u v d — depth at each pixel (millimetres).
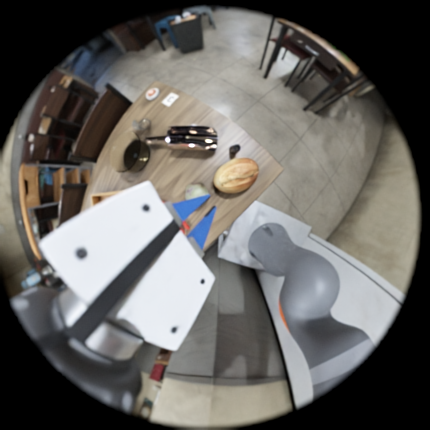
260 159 343
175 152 369
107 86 195
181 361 256
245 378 164
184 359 261
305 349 98
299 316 177
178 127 311
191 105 318
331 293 149
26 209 357
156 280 66
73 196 421
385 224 368
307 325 143
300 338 129
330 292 150
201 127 305
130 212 64
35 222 812
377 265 330
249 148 338
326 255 516
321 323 128
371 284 171
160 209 83
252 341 338
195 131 326
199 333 356
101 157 402
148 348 1885
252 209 548
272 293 684
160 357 1001
